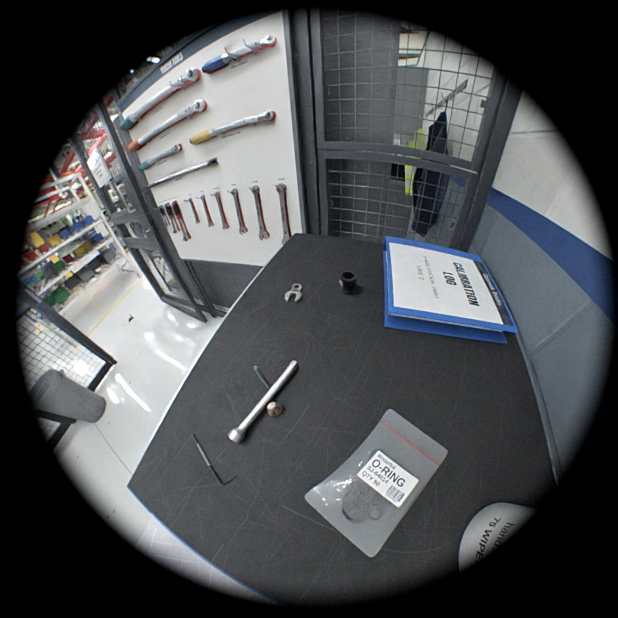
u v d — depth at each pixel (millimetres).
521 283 292
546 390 179
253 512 145
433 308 303
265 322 356
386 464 163
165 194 775
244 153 556
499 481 131
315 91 372
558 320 183
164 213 884
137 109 417
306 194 660
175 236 1010
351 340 321
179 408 237
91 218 1550
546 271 218
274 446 209
